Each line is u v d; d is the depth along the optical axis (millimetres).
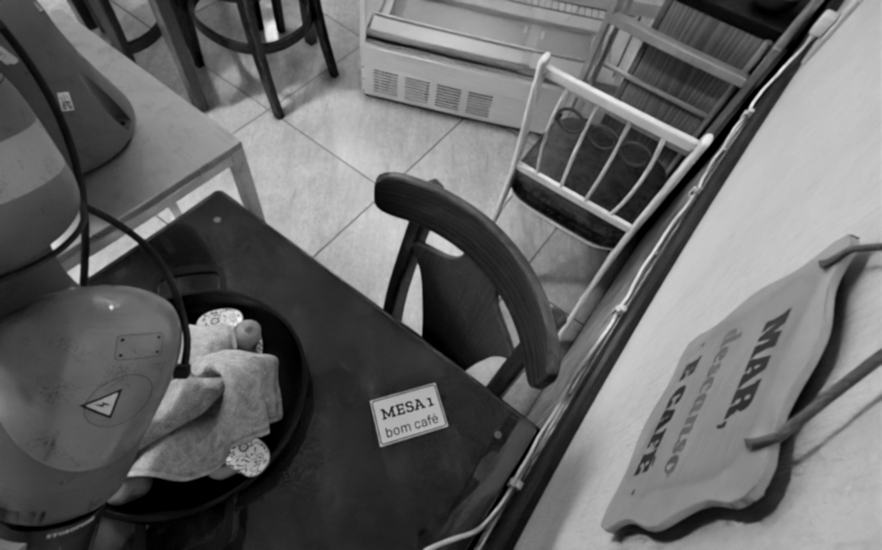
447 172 2036
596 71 1617
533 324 778
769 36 1331
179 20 2038
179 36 1784
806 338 252
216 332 704
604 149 1125
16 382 431
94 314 438
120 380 452
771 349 276
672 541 273
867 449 192
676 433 319
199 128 917
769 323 300
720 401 290
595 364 749
